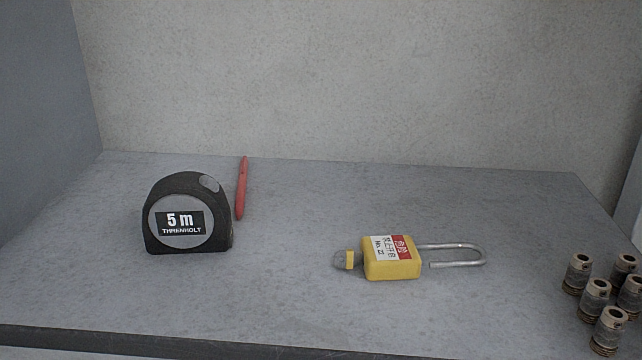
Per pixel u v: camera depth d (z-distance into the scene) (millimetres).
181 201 391
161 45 567
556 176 558
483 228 460
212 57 567
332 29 540
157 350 342
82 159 558
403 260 383
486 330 344
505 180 548
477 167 600
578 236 450
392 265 382
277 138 608
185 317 353
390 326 346
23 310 358
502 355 324
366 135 594
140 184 532
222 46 560
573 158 583
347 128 593
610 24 510
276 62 563
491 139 582
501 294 378
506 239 444
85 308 360
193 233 406
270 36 550
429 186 534
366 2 523
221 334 338
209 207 399
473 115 570
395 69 554
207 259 414
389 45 542
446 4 516
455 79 552
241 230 454
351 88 569
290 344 331
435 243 415
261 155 621
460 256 421
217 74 576
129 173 556
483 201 505
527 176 557
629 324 350
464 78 551
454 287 384
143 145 630
